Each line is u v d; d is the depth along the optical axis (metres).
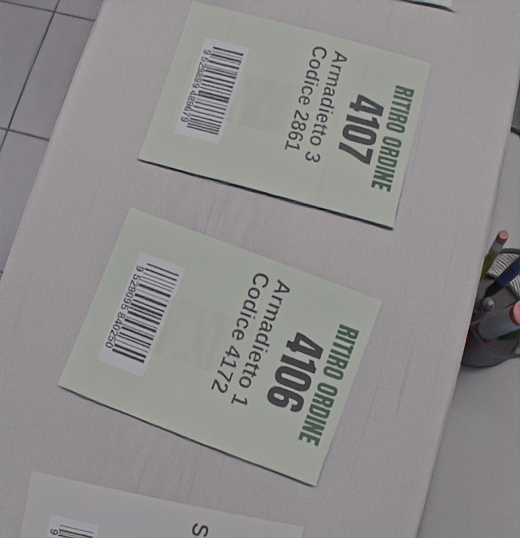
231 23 0.453
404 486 0.405
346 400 0.414
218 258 0.426
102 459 0.407
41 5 1.699
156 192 0.436
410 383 0.416
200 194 0.435
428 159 0.440
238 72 0.449
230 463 0.407
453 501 0.625
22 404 0.413
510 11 0.459
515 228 0.670
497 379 0.645
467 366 0.642
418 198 0.435
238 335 0.420
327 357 0.418
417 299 0.424
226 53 0.451
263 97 0.446
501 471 0.630
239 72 0.449
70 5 1.698
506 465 0.631
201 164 0.436
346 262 0.428
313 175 0.436
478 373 0.646
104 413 0.412
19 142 1.634
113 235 0.431
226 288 0.424
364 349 0.418
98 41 0.454
